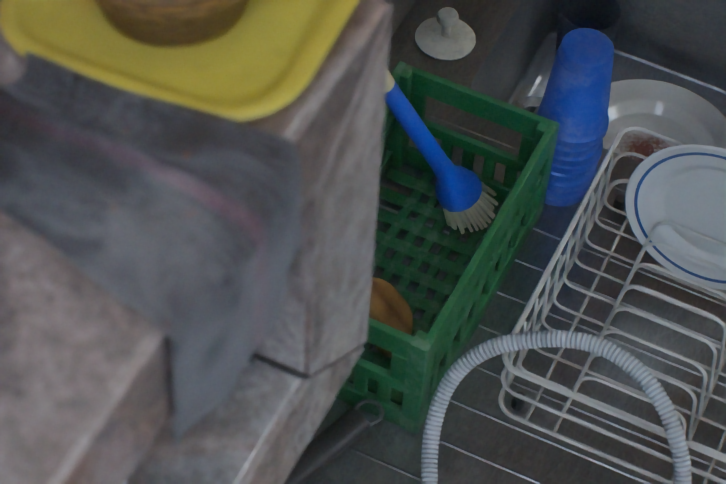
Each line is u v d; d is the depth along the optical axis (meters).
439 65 1.919
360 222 0.977
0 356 0.720
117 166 0.785
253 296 0.784
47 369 0.717
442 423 1.623
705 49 2.134
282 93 0.805
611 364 1.673
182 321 0.735
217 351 0.776
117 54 0.829
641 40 2.175
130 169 0.783
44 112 0.786
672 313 1.714
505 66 2.049
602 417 1.633
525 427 1.624
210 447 0.978
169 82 0.819
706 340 1.570
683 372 1.670
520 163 1.732
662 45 2.164
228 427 0.986
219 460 0.972
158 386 0.751
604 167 1.697
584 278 1.738
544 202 1.797
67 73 0.808
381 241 1.751
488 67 1.959
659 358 1.679
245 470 0.971
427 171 1.813
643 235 1.702
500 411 1.634
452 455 1.602
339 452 1.547
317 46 0.825
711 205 1.647
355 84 0.859
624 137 2.097
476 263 1.558
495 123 1.867
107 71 0.811
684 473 1.487
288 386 1.006
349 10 0.842
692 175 1.633
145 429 0.757
